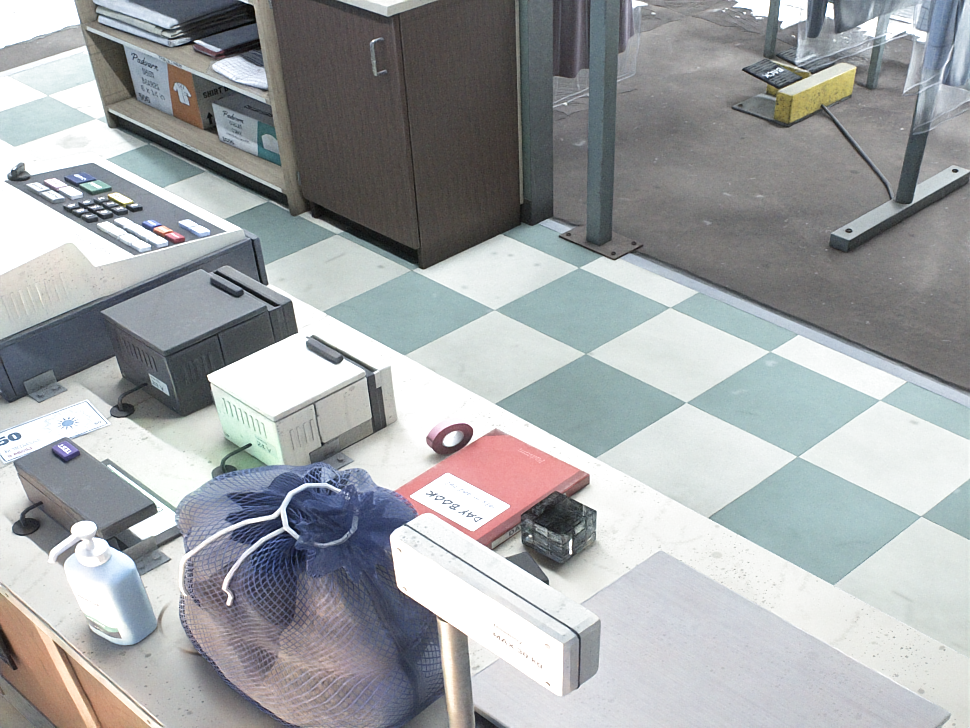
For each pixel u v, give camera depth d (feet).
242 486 4.382
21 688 7.167
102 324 6.158
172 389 5.796
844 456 9.766
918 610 8.514
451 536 3.579
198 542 4.233
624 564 5.102
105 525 4.993
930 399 10.279
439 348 11.024
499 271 11.956
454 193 11.726
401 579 3.713
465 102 11.181
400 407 5.934
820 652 4.489
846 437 9.941
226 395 5.492
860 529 9.139
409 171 11.198
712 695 4.356
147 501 5.094
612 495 5.422
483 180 11.893
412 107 10.796
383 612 4.165
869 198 12.839
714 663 4.466
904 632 4.774
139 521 5.090
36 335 5.935
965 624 8.402
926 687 4.566
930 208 12.655
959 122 14.118
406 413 5.898
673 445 9.929
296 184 12.650
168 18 12.833
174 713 4.577
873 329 11.063
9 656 6.534
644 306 11.435
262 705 4.533
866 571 8.813
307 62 11.277
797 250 12.103
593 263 12.018
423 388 6.041
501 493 5.363
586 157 13.684
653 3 17.147
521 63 11.378
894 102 14.549
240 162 13.182
